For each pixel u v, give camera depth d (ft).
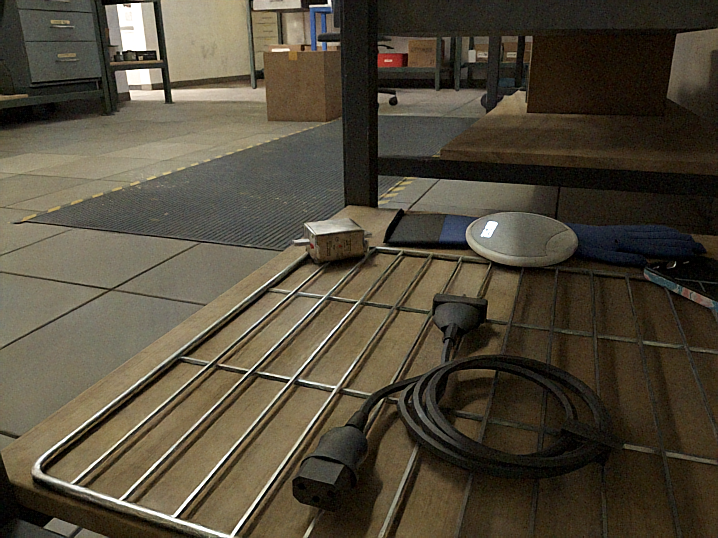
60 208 4.592
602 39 4.022
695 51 5.002
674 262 1.787
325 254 1.782
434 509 0.845
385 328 1.397
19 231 4.064
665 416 1.044
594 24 2.548
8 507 0.894
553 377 1.103
